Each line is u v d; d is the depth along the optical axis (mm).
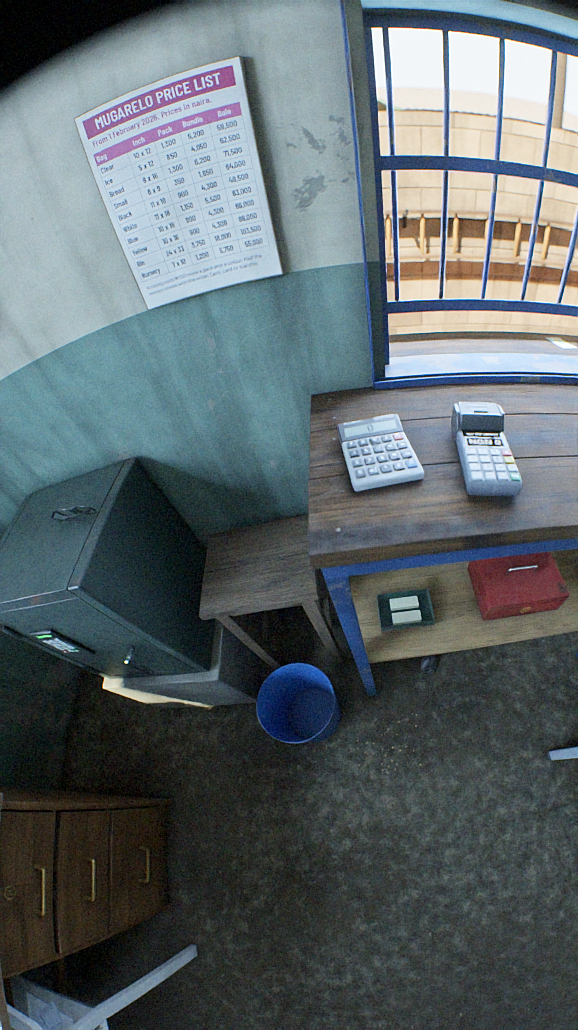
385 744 1165
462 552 471
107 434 635
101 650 761
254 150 258
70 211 255
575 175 340
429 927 837
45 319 386
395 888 913
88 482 670
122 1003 472
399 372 679
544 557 929
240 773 1134
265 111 216
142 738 1208
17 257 275
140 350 499
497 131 294
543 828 965
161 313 452
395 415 534
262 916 873
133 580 668
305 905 894
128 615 638
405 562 478
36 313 370
